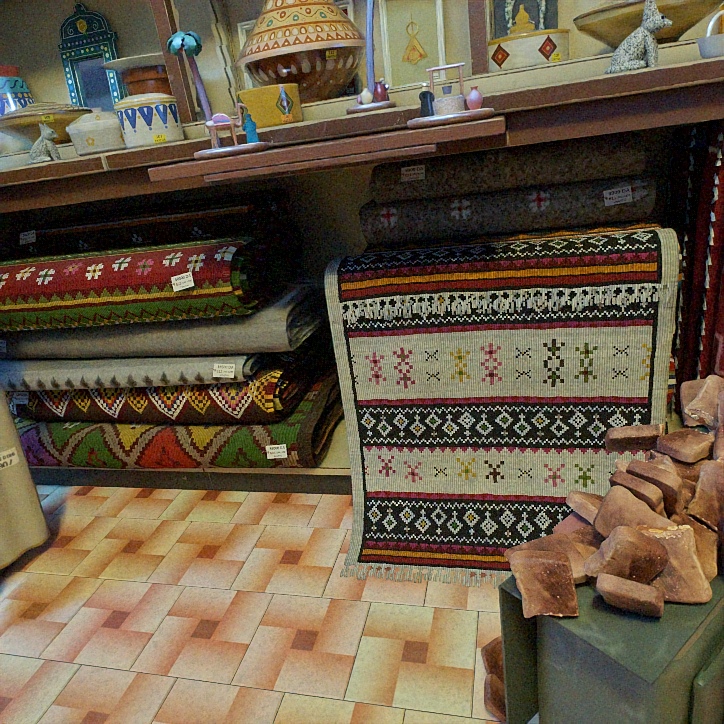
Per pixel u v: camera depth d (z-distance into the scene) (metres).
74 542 1.371
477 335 1.099
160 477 1.520
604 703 0.519
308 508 1.367
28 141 1.436
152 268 1.205
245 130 0.999
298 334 1.300
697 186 1.147
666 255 0.976
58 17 1.573
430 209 1.220
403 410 1.181
